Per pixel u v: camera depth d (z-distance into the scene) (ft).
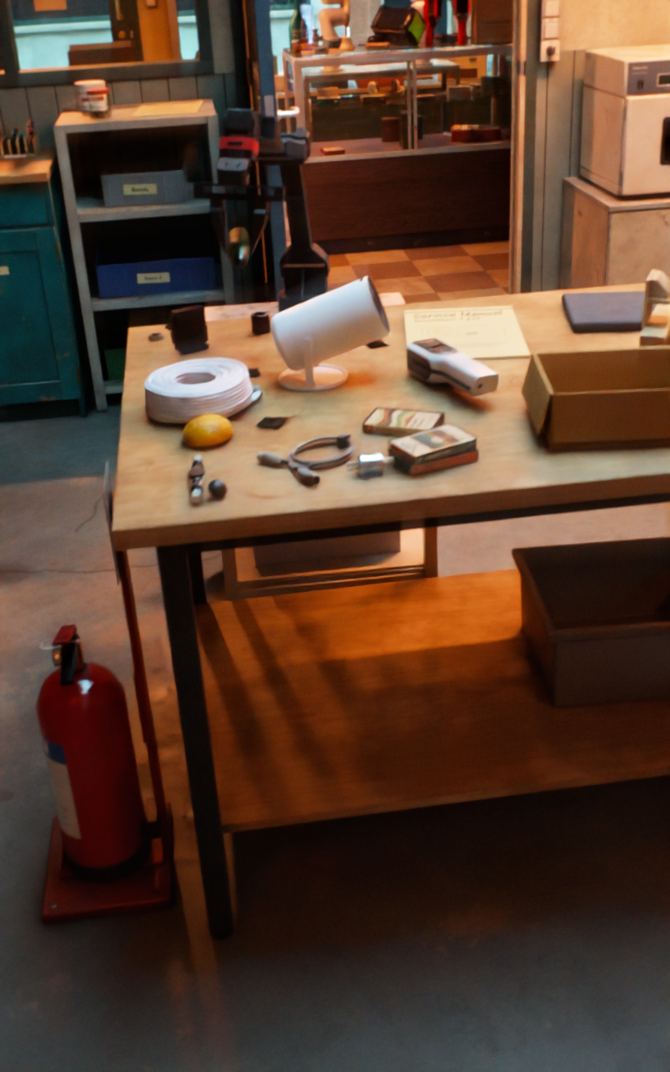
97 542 10.636
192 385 5.989
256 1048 5.723
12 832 7.204
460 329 7.143
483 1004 5.892
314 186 19.065
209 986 6.075
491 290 17.307
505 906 6.471
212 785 5.862
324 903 6.555
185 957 6.255
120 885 6.655
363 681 7.279
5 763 7.817
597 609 7.745
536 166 14.511
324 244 19.616
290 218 7.834
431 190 19.358
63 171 12.333
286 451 5.641
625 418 5.401
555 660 6.770
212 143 12.414
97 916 6.541
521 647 7.534
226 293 13.164
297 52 18.845
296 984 6.059
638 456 5.393
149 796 7.446
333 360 6.802
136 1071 5.639
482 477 5.270
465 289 17.421
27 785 7.601
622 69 12.685
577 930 6.293
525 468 5.334
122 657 8.907
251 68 12.974
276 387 6.443
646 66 12.621
